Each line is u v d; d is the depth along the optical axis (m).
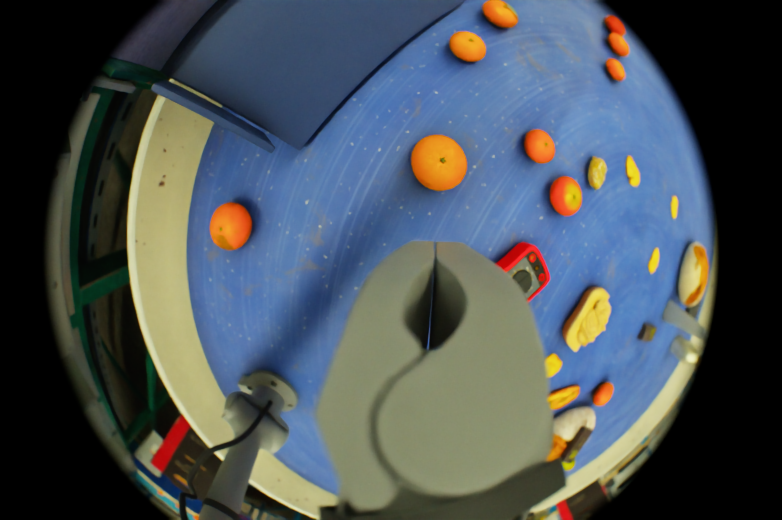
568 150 0.306
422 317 0.123
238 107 0.216
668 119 0.229
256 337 0.405
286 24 0.172
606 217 0.325
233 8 0.121
